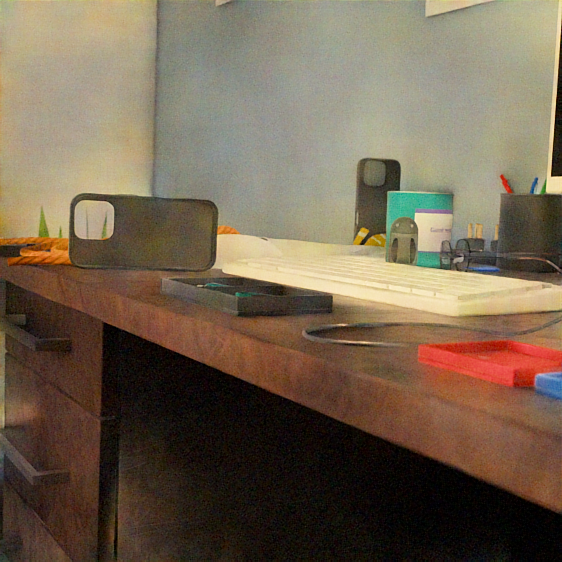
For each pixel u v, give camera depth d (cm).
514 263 115.2
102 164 245.8
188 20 230.9
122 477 92.5
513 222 115.0
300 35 183.0
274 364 49.5
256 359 51.3
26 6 231.7
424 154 149.1
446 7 143.2
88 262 92.1
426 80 148.4
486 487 117.9
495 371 40.9
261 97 197.5
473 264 126.2
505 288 69.5
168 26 242.3
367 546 109.1
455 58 142.2
